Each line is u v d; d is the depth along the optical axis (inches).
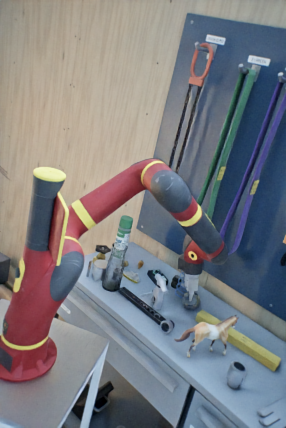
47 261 44.52
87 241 97.79
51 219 42.42
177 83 73.00
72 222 51.64
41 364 48.84
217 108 68.35
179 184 48.28
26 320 45.47
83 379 49.21
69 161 97.82
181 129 73.80
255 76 62.33
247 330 66.73
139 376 61.33
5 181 118.64
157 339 59.40
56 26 93.37
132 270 75.39
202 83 67.04
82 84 90.59
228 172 68.62
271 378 57.97
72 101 93.72
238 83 62.67
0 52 109.64
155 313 63.75
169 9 72.76
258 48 62.53
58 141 99.50
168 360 56.85
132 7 78.16
